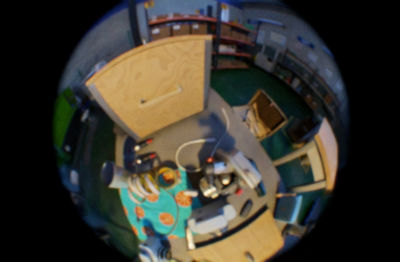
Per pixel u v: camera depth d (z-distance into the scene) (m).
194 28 1.009
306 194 0.418
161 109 0.281
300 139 0.794
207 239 0.146
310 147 0.288
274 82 2.181
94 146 0.865
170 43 0.136
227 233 0.158
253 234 0.123
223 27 1.128
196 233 0.164
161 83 0.211
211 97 0.533
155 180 0.276
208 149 0.354
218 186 0.172
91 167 0.630
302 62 1.127
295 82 1.719
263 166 0.303
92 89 0.086
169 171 0.301
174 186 0.252
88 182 0.441
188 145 0.363
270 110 0.870
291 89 2.181
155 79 0.192
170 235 0.148
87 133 1.008
